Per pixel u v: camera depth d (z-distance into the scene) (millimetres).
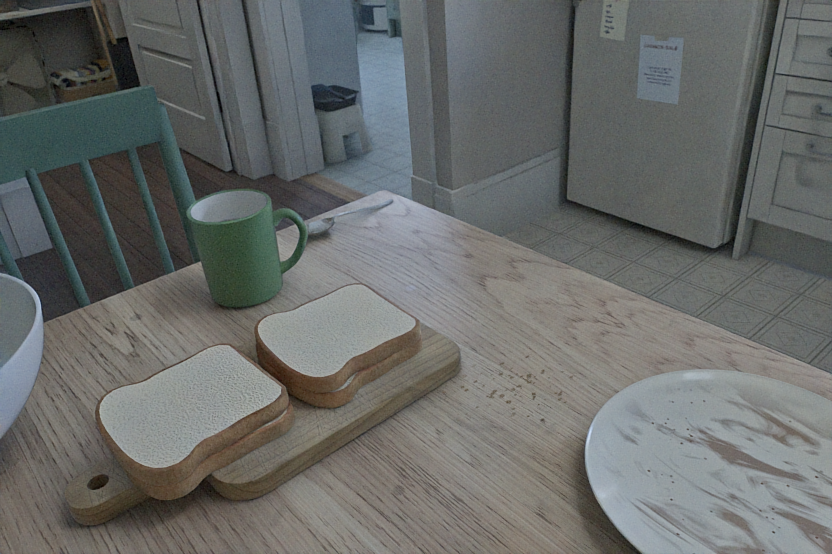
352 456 489
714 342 573
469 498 448
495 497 448
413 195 2303
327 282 705
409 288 683
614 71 2158
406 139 3352
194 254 1061
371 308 575
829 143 1806
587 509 434
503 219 2360
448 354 555
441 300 660
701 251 2204
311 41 3266
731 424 481
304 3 3175
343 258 748
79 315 683
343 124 3116
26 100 4068
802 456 451
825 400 476
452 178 2154
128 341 637
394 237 783
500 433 498
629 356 565
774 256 2108
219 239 629
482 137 2179
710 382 506
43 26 4099
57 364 613
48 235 2667
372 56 4995
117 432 463
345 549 421
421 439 499
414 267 720
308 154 2984
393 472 473
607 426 474
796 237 2034
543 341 591
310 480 472
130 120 952
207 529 442
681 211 2163
